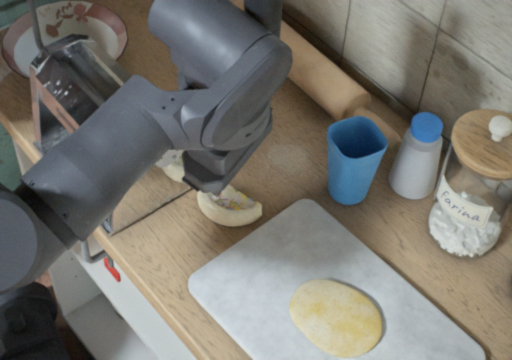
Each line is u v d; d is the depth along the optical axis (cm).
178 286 93.0
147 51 119.1
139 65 117.1
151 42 120.5
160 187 97.2
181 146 66.7
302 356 86.5
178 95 64.2
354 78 117.1
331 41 117.2
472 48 95.3
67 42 97.6
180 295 92.3
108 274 140.8
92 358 183.7
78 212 62.0
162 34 69.2
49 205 61.1
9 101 111.5
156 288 92.7
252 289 91.8
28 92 112.7
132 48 119.5
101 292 181.2
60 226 61.8
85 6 118.2
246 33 66.2
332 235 97.2
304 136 109.1
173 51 70.0
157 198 98.2
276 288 92.0
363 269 94.1
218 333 89.3
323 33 117.9
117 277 107.1
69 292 172.7
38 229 58.2
